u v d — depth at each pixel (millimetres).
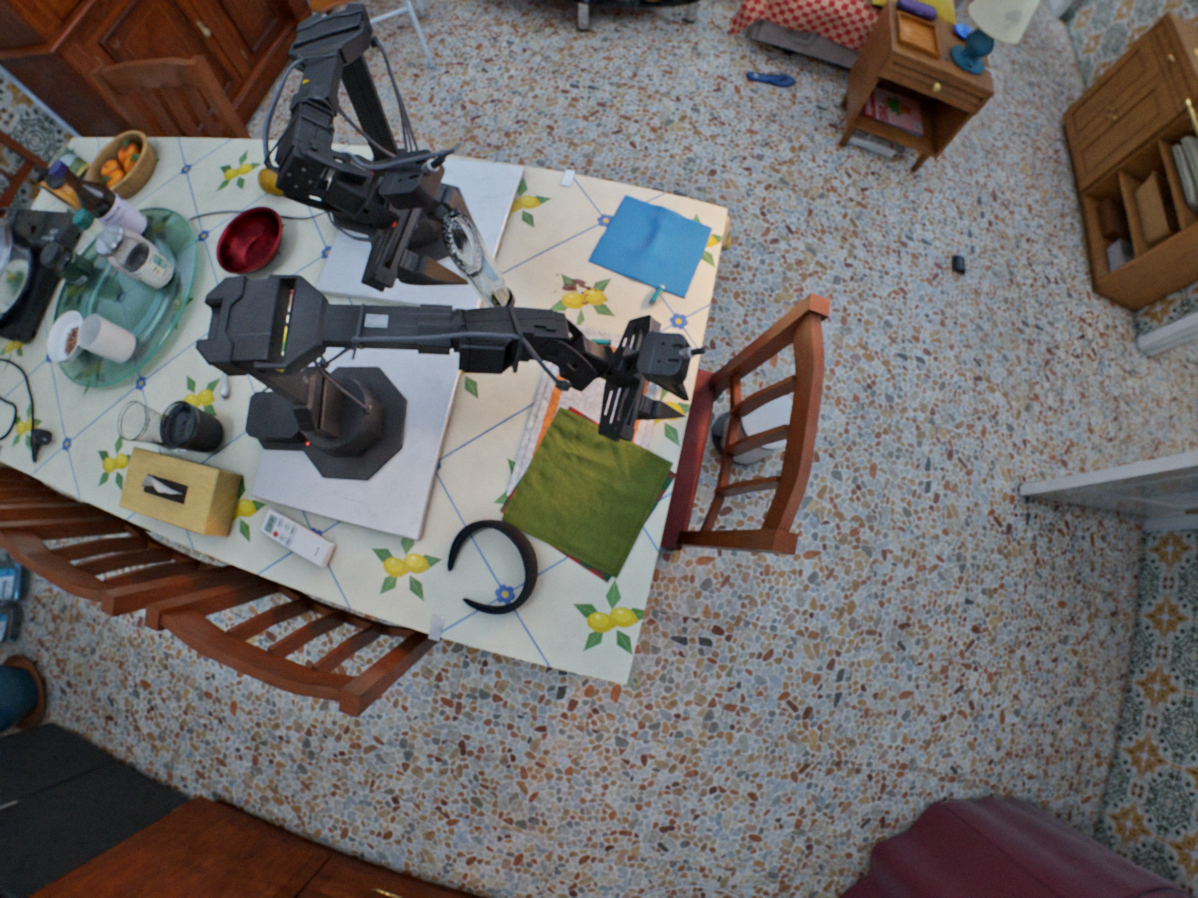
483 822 1423
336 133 1878
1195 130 1240
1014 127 2059
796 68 2031
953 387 1753
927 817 1390
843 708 1528
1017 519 1667
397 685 1497
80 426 865
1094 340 1836
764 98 1979
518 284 950
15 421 859
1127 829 1307
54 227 891
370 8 2047
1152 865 1152
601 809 1446
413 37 2001
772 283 1797
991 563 1633
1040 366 1793
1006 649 1574
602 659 831
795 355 836
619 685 1526
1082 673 1559
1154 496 1360
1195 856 1026
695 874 1408
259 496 842
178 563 906
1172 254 1474
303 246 955
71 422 865
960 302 1826
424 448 870
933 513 1661
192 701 1440
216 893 936
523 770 1463
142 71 882
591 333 932
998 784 1476
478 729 1483
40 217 896
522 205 984
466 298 924
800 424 764
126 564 837
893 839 1394
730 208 1852
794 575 1607
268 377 562
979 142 2014
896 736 1511
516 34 2012
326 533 852
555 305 944
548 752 1478
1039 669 1561
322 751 1440
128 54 1217
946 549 1638
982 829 1209
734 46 2042
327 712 1467
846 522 1645
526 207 983
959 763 1492
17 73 1050
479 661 1524
